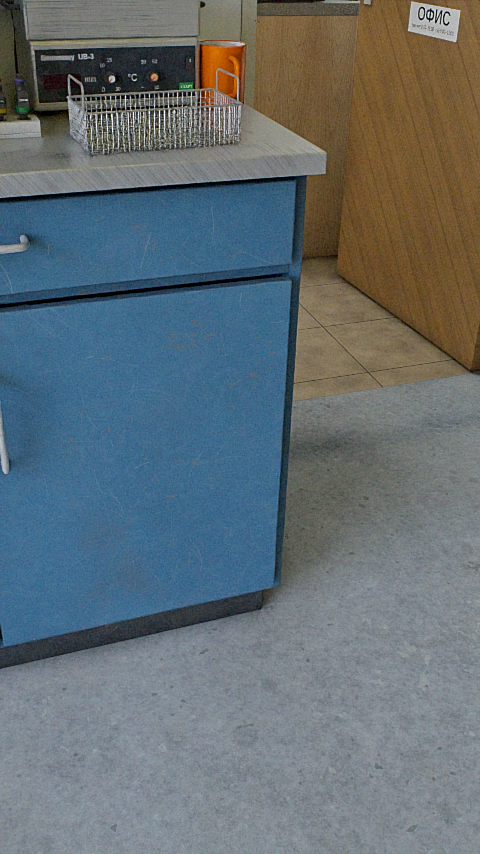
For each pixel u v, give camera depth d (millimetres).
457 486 2041
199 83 1338
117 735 1409
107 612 1458
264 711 1459
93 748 1385
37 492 1287
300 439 2203
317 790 1329
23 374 1182
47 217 1082
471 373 2539
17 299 1145
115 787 1325
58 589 1397
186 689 1495
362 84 2776
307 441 2196
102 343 1198
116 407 1258
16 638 1420
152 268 1166
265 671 1535
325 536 1868
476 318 2463
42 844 1240
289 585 1731
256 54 2870
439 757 1386
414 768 1367
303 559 1801
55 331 1165
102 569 1406
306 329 2771
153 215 1128
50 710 1448
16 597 1376
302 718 1448
